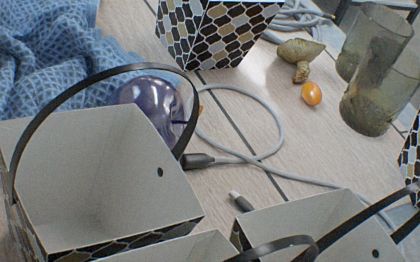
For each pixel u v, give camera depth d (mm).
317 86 653
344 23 3125
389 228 547
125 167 407
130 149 402
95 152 402
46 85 482
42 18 554
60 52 553
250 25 611
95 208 437
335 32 842
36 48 555
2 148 350
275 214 372
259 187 529
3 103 457
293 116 634
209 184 511
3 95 459
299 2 869
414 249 533
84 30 573
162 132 457
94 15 616
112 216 424
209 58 628
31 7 590
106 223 431
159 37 658
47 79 486
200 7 563
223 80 641
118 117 393
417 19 3652
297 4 829
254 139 580
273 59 713
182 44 613
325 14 843
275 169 546
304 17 809
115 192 419
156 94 459
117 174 415
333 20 2948
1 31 491
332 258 414
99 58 515
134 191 401
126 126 402
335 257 412
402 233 368
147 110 451
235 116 598
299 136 610
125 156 406
